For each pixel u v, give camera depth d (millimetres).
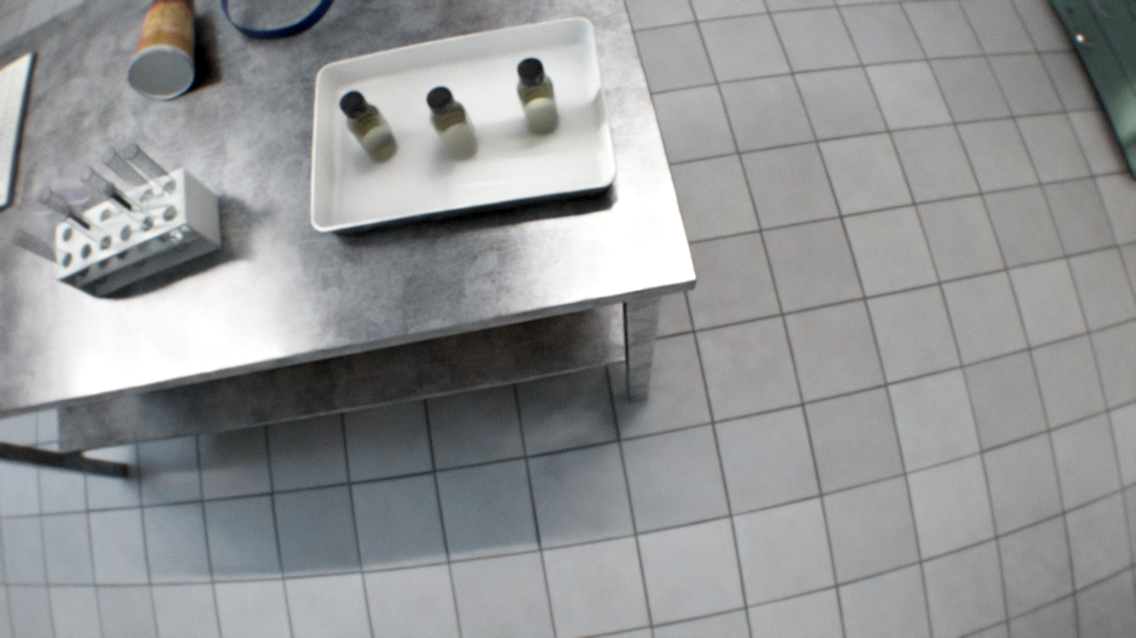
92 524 1570
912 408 1454
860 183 1598
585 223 693
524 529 1477
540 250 691
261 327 701
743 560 1414
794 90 1677
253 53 797
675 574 1422
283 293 708
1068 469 1369
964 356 1469
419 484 1523
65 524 1576
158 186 674
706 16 1756
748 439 1479
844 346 1506
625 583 1427
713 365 1527
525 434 1529
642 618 1404
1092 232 1503
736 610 1390
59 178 790
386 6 791
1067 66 1629
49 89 839
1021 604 1306
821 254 1564
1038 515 1354
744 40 1727
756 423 1485
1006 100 1620
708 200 1623
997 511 1371
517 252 692
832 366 1498
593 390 1539
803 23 1727
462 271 693
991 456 1404
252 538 1525
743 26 1738
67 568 1544
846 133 1635
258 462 1570
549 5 766
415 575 1472
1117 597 1268
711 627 1385
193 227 673
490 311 680
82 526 1571
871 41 1696
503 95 735
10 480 1626
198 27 824
